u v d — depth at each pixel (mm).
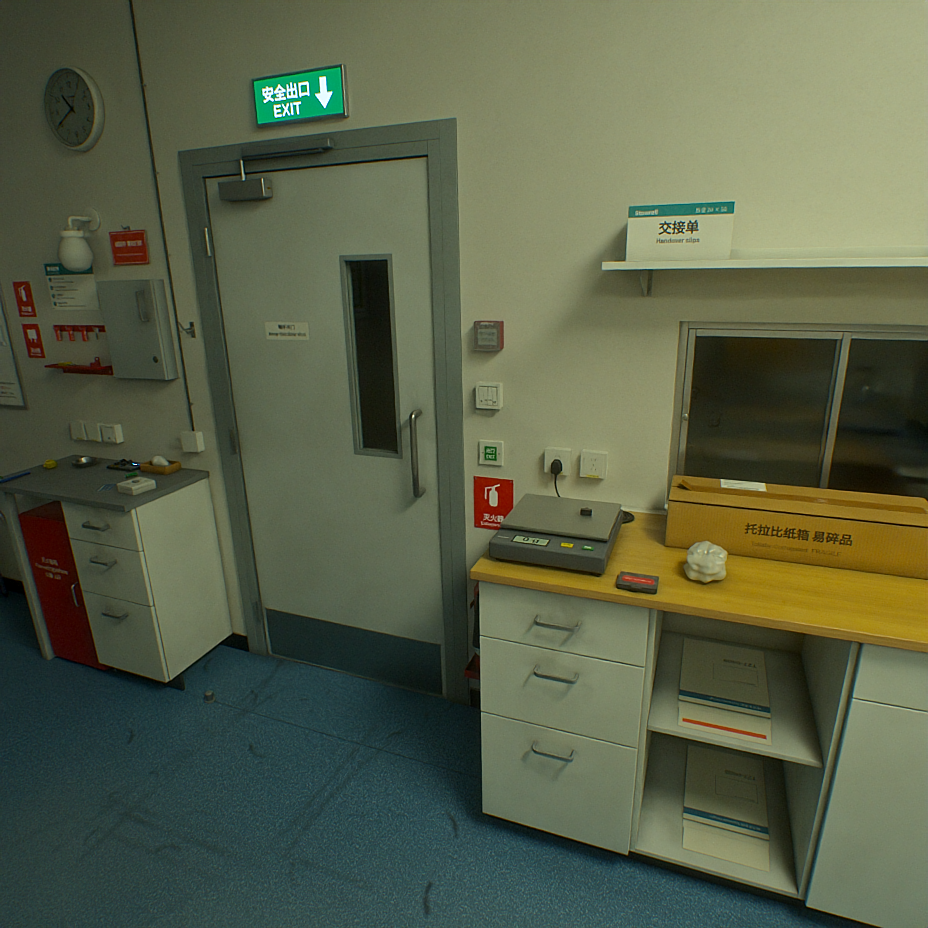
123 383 2724
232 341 2440
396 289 2123
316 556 2605
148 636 2514
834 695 1485
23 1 2337
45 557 2678
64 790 2136
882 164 1542
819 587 1504
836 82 1527
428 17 1831
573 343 1958
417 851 1894
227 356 2474
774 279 1705
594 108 1743
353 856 1881
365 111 1982
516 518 1763
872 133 1531
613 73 1700
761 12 1540
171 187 2336
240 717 2488
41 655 2915
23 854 1893
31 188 2595
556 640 1640
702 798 1924
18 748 2332
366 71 1944
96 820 2016
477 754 2275
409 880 1802
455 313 2059
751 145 1633
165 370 2527
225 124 2177
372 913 1709
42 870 1841
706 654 1946
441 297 2060
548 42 1735
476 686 2497
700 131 1666
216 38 2094
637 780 1700
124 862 1867
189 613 2649
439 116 1904
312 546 2597
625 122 1725
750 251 1701
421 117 1924
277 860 1871
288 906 1731
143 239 2440
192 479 2586
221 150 2199
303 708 2535
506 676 1733
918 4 1426
